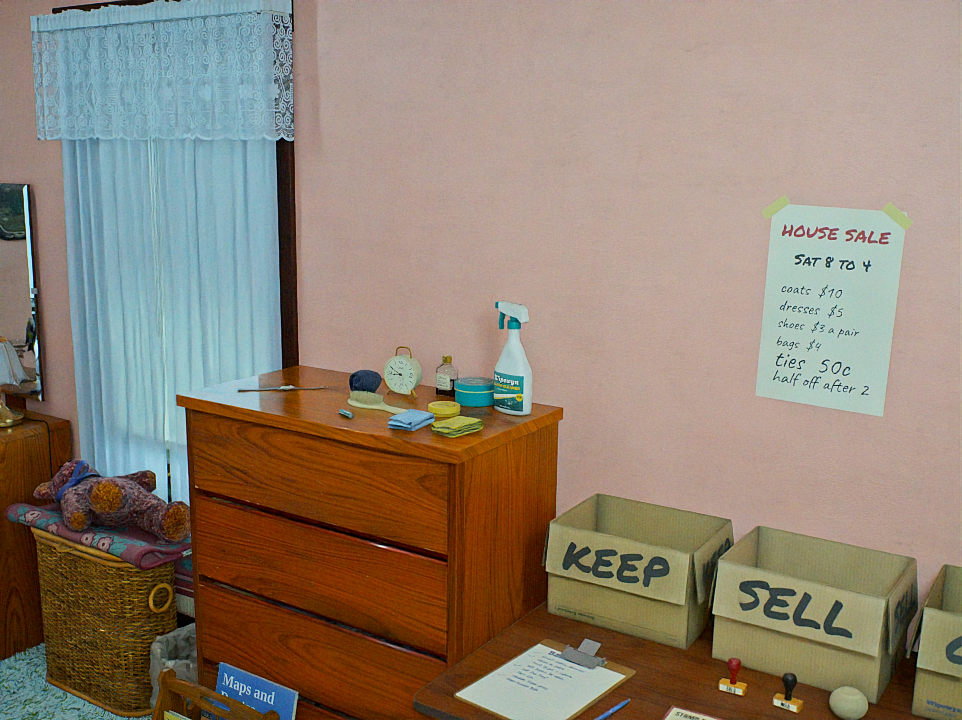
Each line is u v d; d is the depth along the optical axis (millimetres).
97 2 3358
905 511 2213
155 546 3199
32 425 3676
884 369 2188
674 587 2197
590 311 2552
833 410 2264
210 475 2695
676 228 2396
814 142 2195
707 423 2430
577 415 2619
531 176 2582
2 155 3771
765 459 2367
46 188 3657
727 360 2379
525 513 2533
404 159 2786
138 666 3261
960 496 2146
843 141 2162
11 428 3633
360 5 2785
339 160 2909
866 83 2119
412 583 2374
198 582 2793
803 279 2252
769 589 2084
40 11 3524
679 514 2449
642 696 2032
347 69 2843
